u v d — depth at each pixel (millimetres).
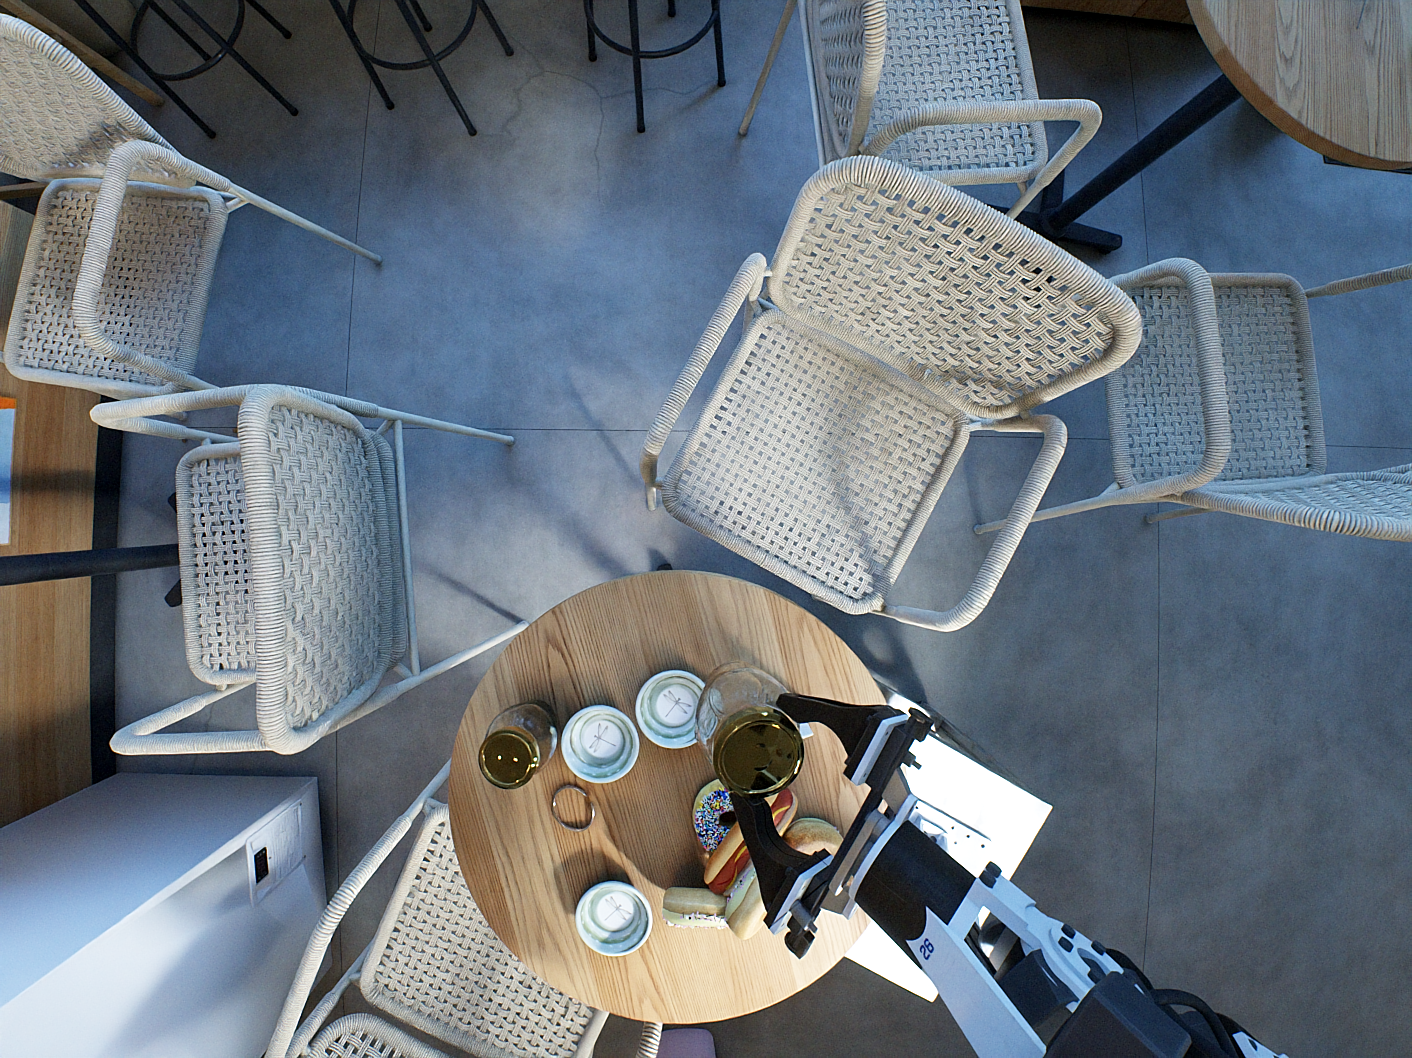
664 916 528
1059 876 1306
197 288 909
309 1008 1292
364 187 1380
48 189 918
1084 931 1300
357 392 1358
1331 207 1378
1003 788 854
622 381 1358
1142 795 1314
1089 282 549
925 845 254
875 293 749
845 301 794
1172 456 910
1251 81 625
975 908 225
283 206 1379
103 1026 693
